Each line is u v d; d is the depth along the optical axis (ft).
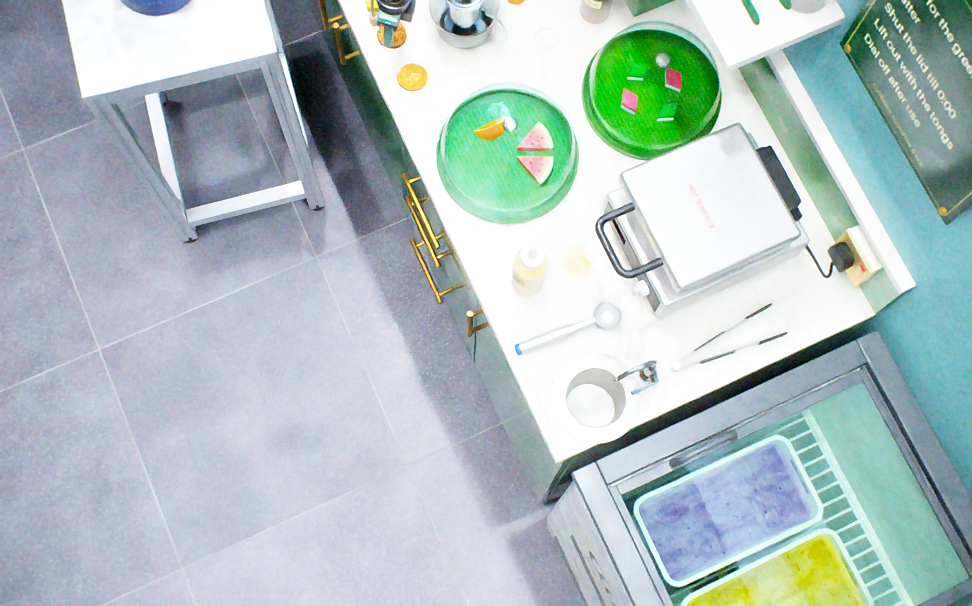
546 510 9.832
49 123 10.639
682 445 7.163
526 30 7.810
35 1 10.960
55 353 10.078
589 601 8.970
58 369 10.041
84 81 7.582
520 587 9.660
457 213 7.454
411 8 7.230
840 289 7.387
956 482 7.147
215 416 9.969
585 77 7.677
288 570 9.647
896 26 5.788
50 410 9.946
